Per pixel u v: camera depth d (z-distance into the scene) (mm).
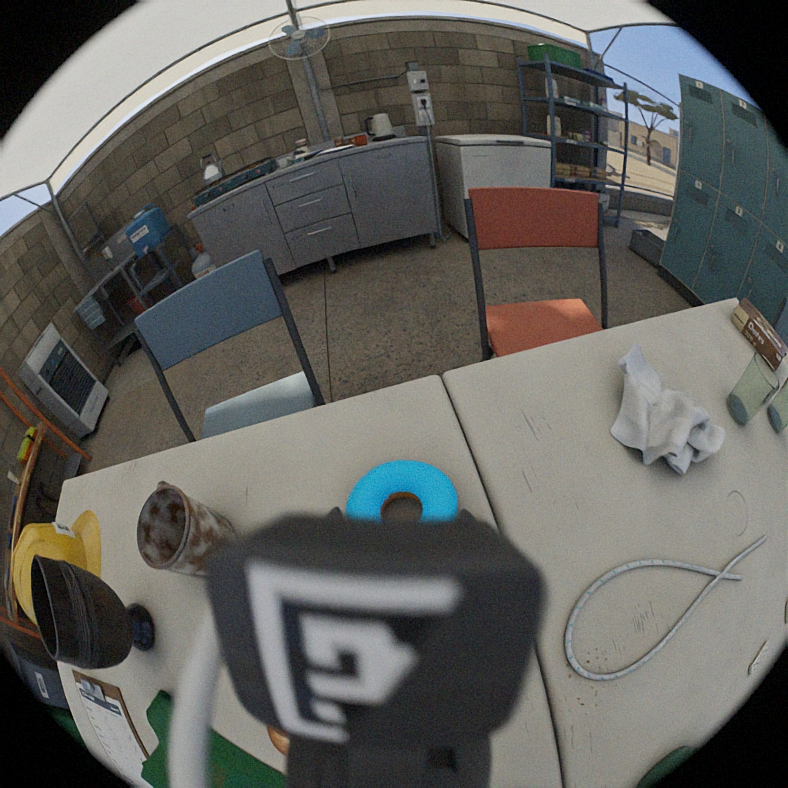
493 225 644
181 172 1605
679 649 95
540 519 227
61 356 1272
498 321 796
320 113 1530
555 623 167
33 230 796
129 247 1764
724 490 168
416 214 1856
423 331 1525
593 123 1672
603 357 319
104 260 1711
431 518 54
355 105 1602
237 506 285
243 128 1517
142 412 1613
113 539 267
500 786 62
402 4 740
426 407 324
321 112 1526
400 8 782
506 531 230
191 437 696
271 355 1644
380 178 1607
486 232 657
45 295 1193
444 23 943
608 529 202
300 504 278
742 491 152
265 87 1272
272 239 1775
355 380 1395
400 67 1347
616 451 245
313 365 1516
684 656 85
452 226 2379
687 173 793
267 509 279
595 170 1757
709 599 109
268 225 1688
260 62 1053
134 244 1545
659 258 1562
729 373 247
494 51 1173
